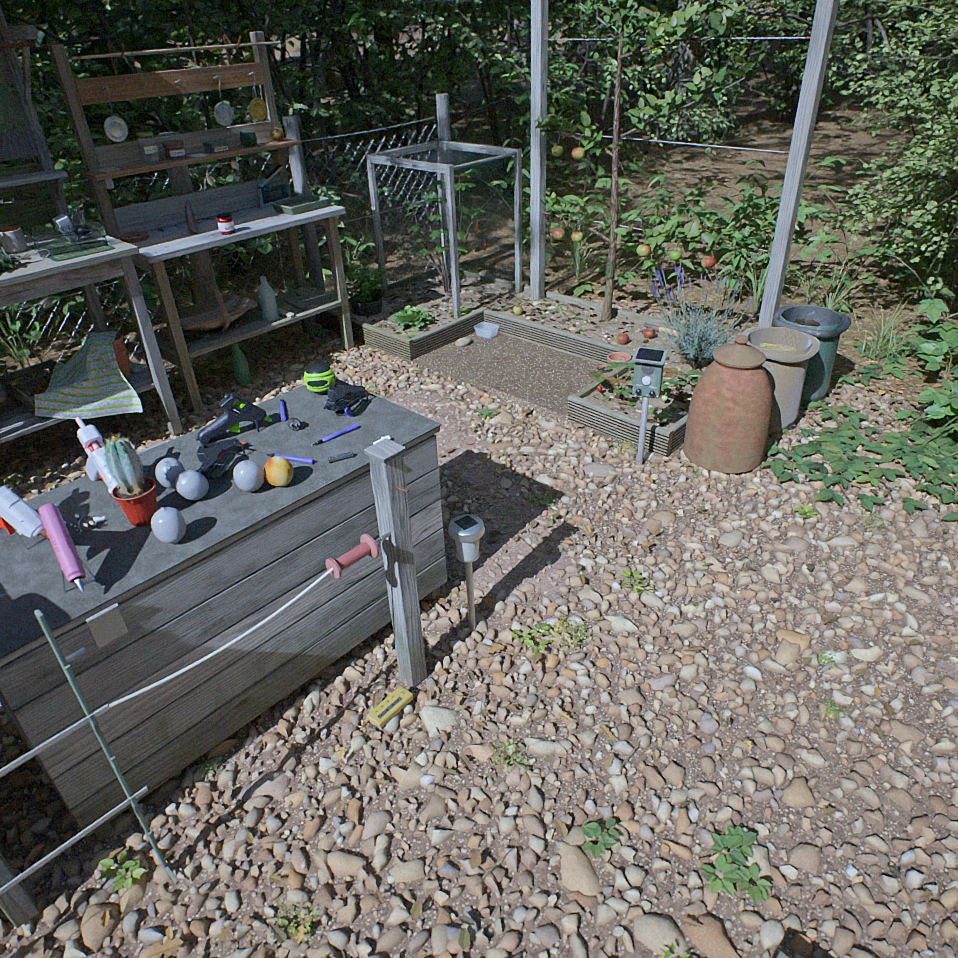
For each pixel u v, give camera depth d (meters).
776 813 1.629
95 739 1.494
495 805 1.672
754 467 2.762
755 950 1.398
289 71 5.623
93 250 2.726
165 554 1.510
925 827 1.570
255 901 1.507
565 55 5.992
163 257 2.972
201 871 1.571
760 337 3.003
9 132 2.801
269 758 1.802
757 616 2.115
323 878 1.538
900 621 2.104
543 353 3.754
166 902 1.504
